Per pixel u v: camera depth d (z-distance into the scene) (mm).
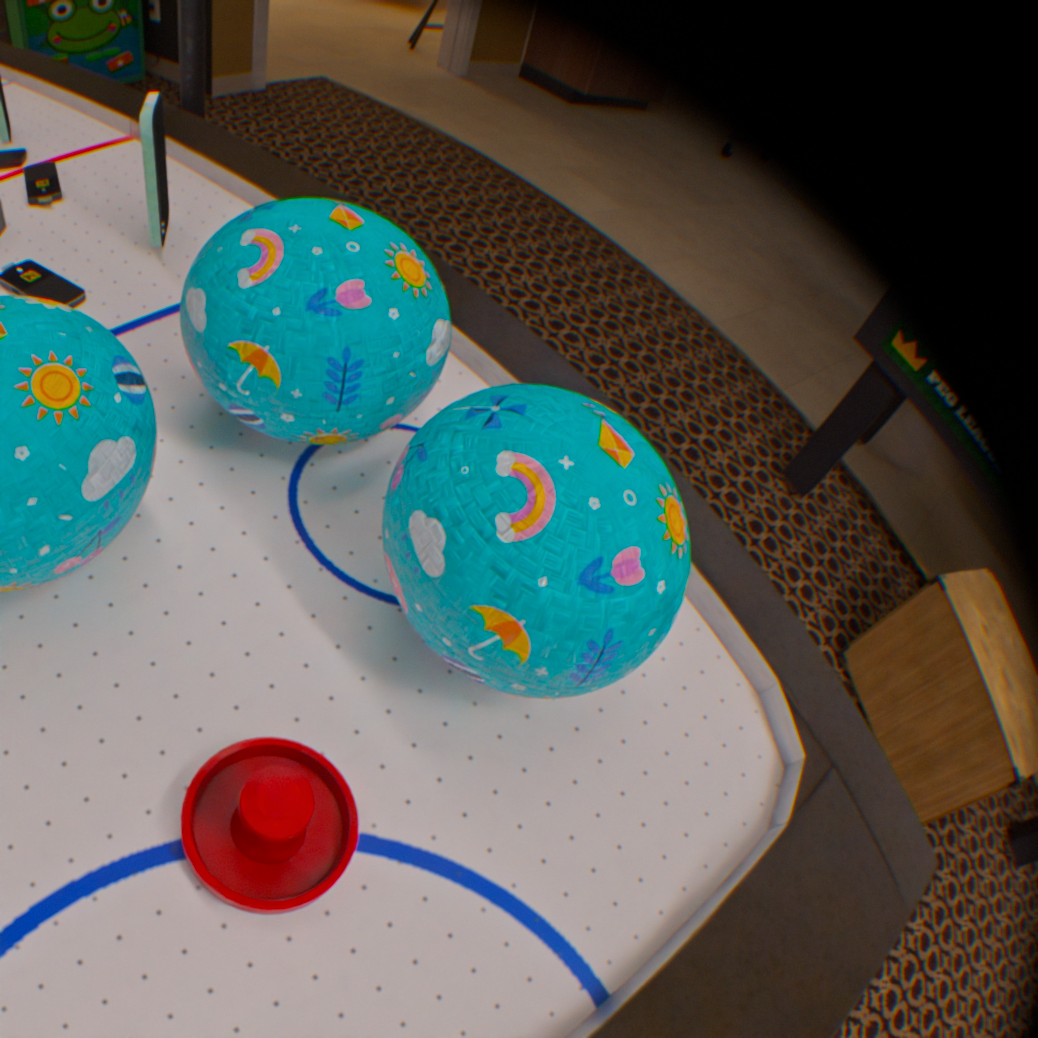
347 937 417
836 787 405
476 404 334
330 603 474
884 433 1564
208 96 2011
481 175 1837
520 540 313
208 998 409
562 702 454
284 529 490
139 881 427
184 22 526
